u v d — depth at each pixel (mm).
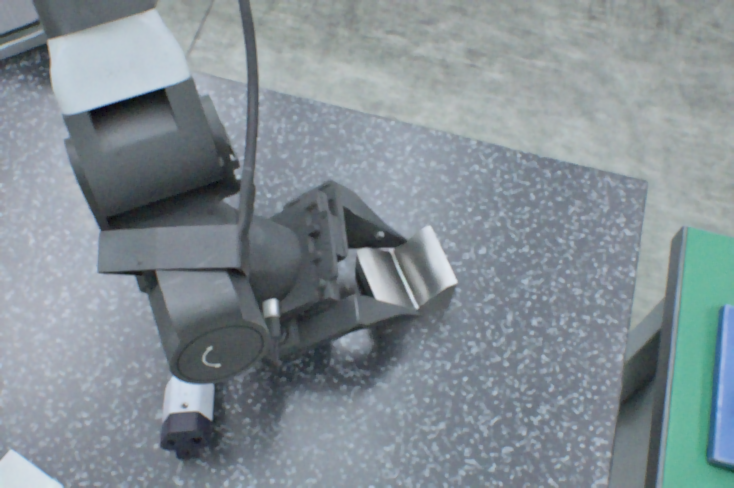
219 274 421
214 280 419
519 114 1741
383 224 592
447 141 701
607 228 668
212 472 571
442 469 577
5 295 624
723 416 662
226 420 587
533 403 600
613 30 1854
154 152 409
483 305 634
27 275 632
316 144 695
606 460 583
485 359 614
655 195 1662
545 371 611
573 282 645
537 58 1811
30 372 598
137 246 431
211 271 422
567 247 659
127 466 570
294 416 590
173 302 411
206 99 432
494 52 1814
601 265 652
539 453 584
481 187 681
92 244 646
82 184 415
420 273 601
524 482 574
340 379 603
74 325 616
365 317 529
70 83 384
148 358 606
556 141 1714
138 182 414
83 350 607
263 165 684
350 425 588
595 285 644
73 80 384
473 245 657
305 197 553
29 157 680
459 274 645
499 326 626
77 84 386
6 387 593
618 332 627
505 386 605
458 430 589
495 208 673
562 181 686
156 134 407
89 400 590
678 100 1772
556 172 690
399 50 1808
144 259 428
